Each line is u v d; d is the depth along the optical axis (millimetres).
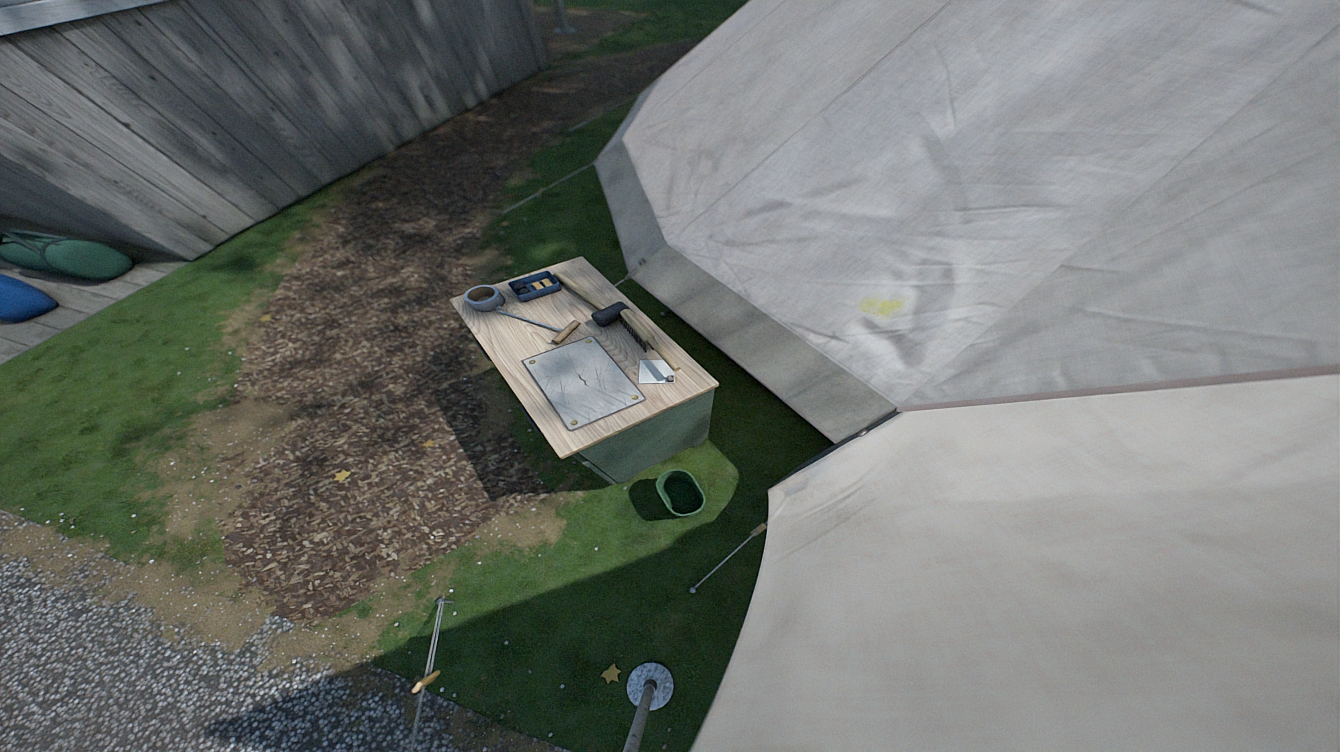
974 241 1103
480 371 1908
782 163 1395
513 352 1070
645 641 1275
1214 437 658
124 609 1333
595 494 1557
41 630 1299
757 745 510
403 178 2967
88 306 2181
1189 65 904
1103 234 952
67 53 1795
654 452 1350
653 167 1887
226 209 2458
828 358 1277
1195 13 905
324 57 2601
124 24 1896
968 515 818
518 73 3993
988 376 1007
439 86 3339
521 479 1593
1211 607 479
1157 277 837
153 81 2033
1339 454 554
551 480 1591
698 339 2024
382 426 1737
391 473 1610
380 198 2808
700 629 1293
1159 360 771
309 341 2027
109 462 1645
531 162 3086
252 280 2305
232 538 1465
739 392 1834
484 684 1213
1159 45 933
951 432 1009
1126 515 648
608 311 1088
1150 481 671
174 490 1571
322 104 2685
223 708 1181
